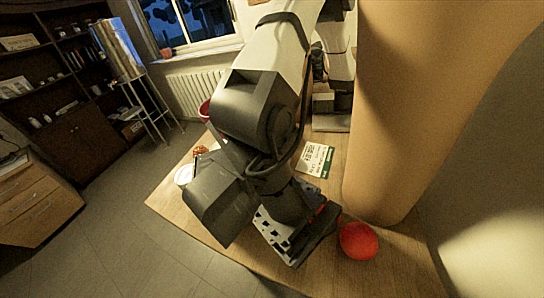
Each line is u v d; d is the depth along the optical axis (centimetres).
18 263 103.5
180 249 96.2
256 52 15.4
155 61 194.4
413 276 17.2
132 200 138.6
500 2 7.2
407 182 16.6
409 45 10.8
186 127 230.6
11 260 106.9
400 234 21.4
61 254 101.5
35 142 125.4
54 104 158.4
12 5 111.3
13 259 107.1
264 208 20.2
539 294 11.3
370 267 19.3
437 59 9.9
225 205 13.1
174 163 171.9
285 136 14.0
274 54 13.9
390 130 15.0
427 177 15.8
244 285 74.0
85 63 172.7
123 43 148.4
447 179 19.0
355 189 23.7
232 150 16.6
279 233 17.9
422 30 9.7
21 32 131.6
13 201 96.6
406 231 21.4
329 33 29.3
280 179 17.3
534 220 10.9
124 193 147.6
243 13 123.7
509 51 8.6
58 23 157.1
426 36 9.7
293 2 15.8
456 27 8.4
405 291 16.4
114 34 140.3
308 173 36.2
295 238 18.1
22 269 99.3
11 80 124.4
